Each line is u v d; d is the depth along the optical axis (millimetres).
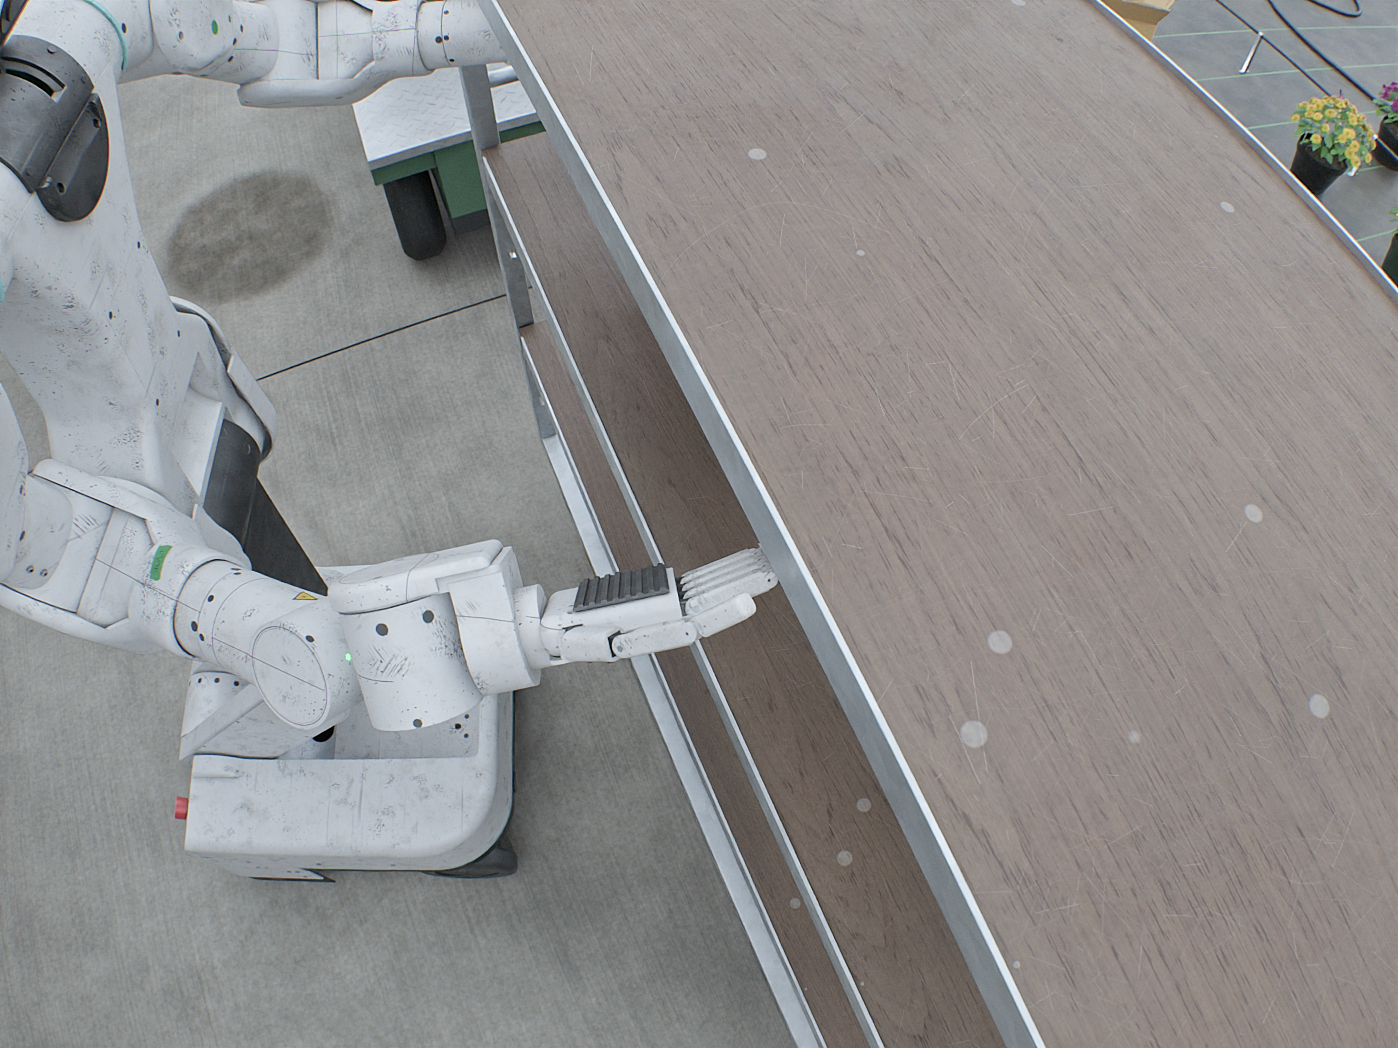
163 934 1588
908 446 513
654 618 533
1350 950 375
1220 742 430
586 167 614
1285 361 553
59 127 470
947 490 500
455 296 2355
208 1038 1497
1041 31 736
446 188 2033
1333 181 2605
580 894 1662
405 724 539
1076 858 405
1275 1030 359
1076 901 395
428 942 1611
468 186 2054
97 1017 1496
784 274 575
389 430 2152
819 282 572
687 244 587
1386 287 592
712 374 536
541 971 1592
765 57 696
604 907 1651
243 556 831
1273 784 418
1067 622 463
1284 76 3054
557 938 1622
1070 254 591
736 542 938
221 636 590
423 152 1898
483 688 550
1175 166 647
